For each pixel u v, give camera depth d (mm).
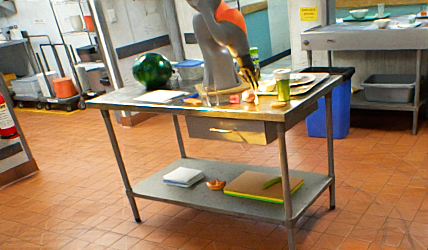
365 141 4187
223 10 2404
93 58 5975
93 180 4053
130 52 5105
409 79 4370
